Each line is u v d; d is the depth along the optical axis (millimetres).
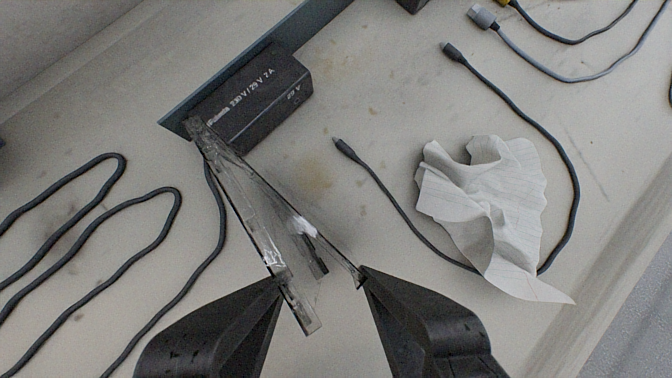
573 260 242
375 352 219
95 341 212
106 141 245
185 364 55
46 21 234
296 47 268
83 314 216
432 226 242
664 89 282
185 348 56
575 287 237
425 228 242
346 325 222
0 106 247
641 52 290
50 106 249
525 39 288
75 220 225
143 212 234
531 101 273
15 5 214
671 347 1042
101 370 208
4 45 225
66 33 250
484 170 201
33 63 247
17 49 233
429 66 276
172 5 276
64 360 209
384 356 219
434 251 234
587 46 289
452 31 286
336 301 226
